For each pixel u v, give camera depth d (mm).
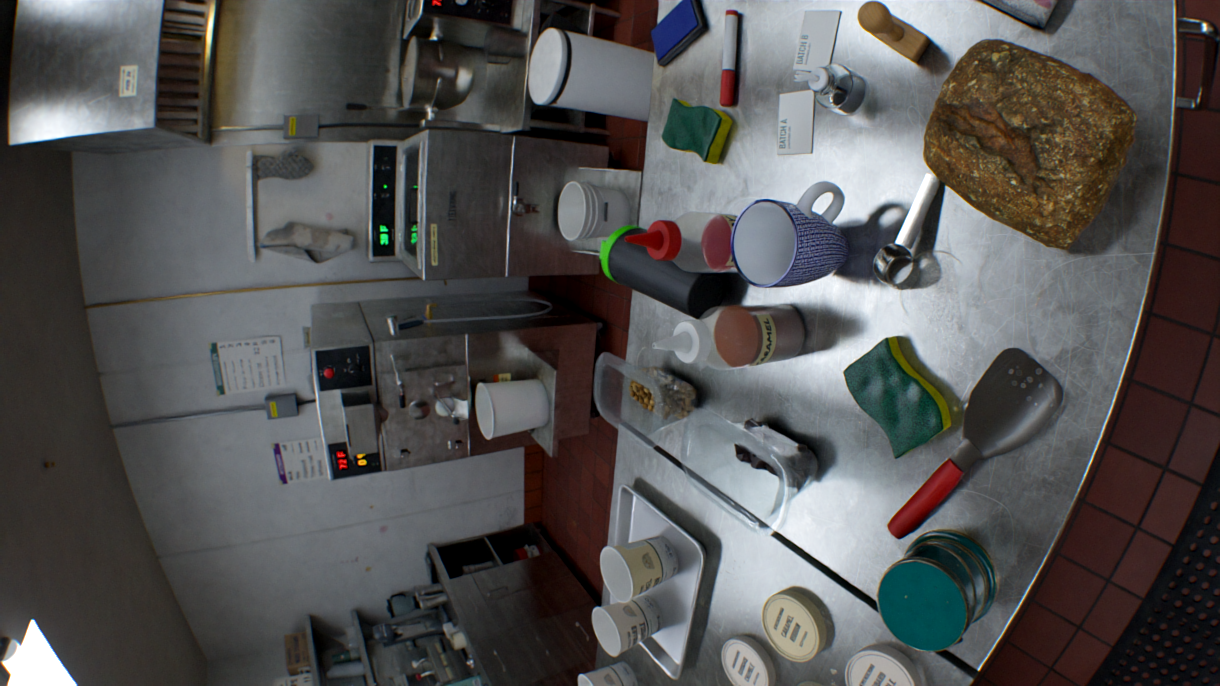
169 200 1874
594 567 3152
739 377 671
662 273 665
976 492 408
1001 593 382
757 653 659
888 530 494
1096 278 301
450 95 2157
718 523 734
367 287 2614
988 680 1100
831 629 563
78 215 1603
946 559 390
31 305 1238
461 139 1900
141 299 1904
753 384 651
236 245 2145
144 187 1777
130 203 1757
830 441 555
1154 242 255
